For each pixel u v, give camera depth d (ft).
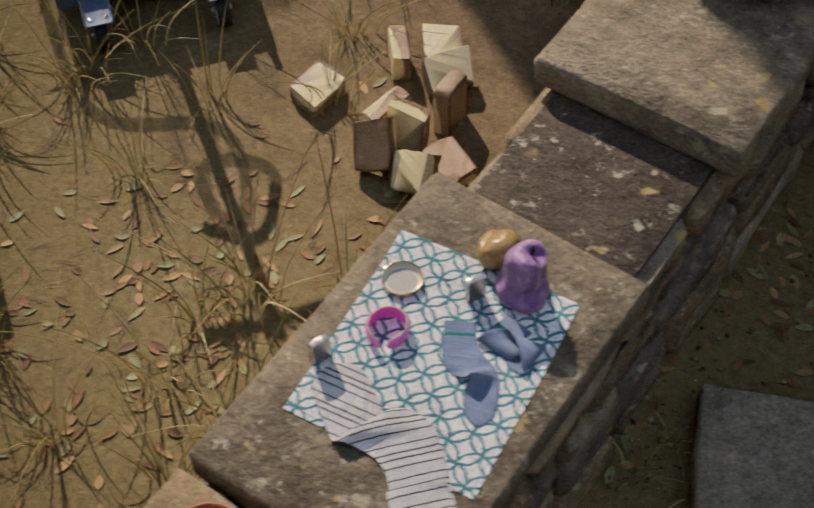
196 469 6.921
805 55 8.443
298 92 11.331
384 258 7.539
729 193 8.532
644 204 8.065
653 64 8.415
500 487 6.694
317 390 7.026
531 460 6.861
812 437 9.211
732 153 8.003
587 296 7.374
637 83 8.321
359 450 6.828
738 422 9.288
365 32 11.905
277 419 6.943
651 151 8.313
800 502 8.924
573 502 8.984
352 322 7.287
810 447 9.166
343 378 7.067
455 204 7.771
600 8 8.720
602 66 8.412
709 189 8.237
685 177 8.186
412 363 7.124
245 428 6.914
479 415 6.924
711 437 9.222
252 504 6.720
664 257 7.912
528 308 7.252
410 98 11.094
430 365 7.115
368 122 10.738
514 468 6.755
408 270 7.482
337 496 6.677
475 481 6.708
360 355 7.159
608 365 7.610
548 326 7.253
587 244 7.893
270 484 6.721
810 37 8.536
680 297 8.747
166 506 6.660
